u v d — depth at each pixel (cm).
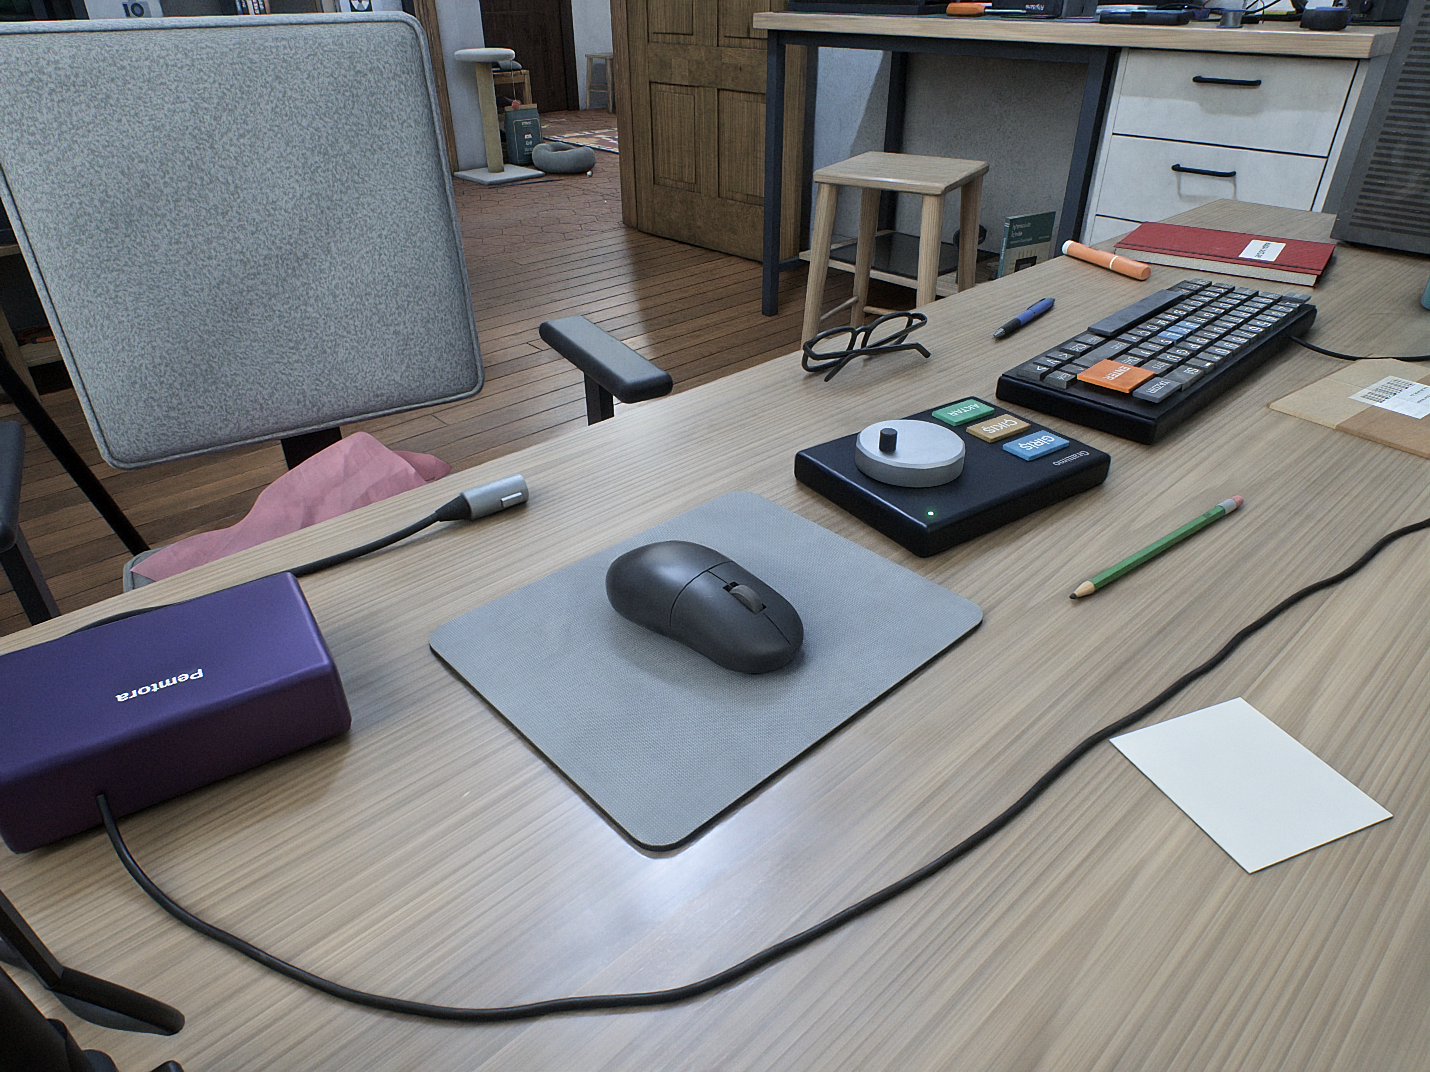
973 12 227.9
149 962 32.1
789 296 332.9
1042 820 37.0
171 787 37.5
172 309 95.8
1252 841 35.9
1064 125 283.6
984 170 214.1
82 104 86.6
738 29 334.7
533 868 35.3
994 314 90.7
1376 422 67.9
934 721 41.9
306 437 115.0
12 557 78.6
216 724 37.3
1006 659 45.6
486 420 243.5
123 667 39.0
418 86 100.5
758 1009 30.4
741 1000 30.7
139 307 94.2
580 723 41.5
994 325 87.9
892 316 78.5
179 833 36.9
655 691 43.2
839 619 47.9
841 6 254.8
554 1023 30.1
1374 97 183.0
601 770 39.0
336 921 33.4
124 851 34.9
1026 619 48.4
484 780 39.1
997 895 34.1
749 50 334.4
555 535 56.0
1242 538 55.0
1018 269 262.5
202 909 33.9
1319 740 40.7
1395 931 32.7
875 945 32.4
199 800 38.3
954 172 205.3
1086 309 91.7
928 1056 29.1
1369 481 60.9
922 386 75.3
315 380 106.4
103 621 48.1
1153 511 57.8
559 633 47.1
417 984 31.3
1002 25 215.7
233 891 34.5
